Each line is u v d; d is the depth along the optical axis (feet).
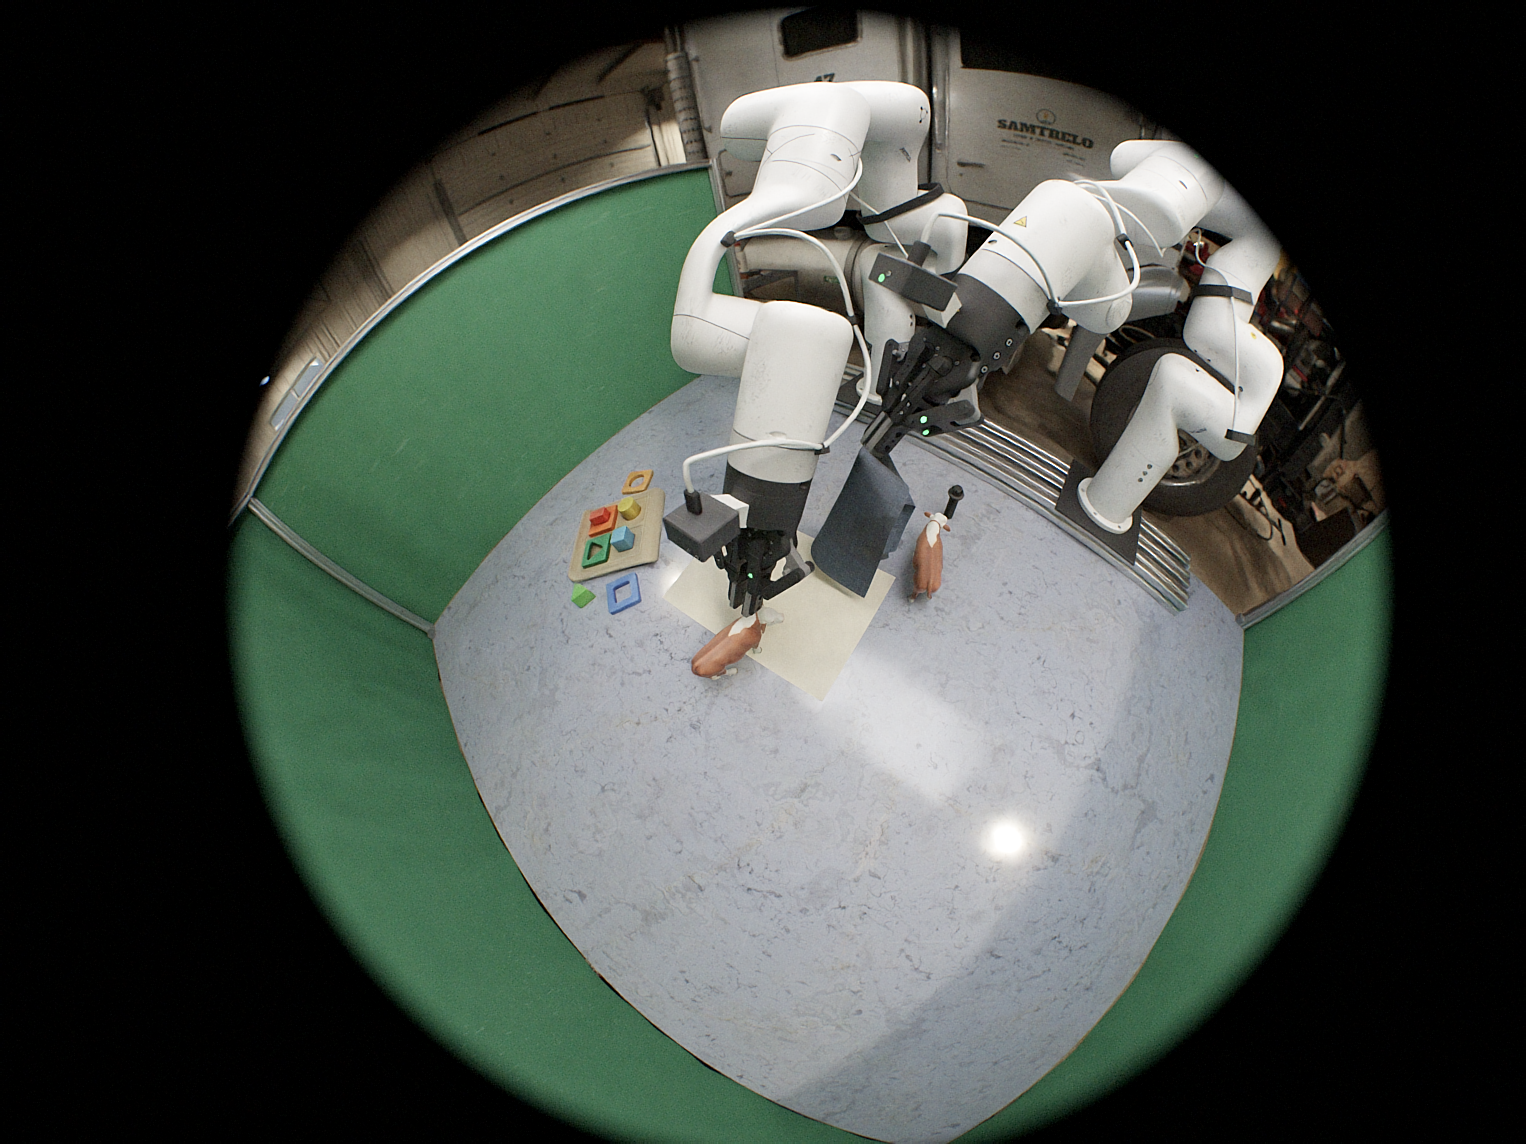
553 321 1.493
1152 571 1.389
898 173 0.720
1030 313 0.542
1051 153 1.480
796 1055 0.622
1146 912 0.695
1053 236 0.381
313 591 0.641
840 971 0.864
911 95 0.304
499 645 1.659
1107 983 0.547
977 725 1.304
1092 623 1.439
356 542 1.000
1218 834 0.702
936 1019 0.677
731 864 1.121
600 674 1.537
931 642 1.491
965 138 1.975
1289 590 0.802
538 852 1.106
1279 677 0.756
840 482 1.962
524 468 1.986
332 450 0.620
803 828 1.182
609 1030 0.521
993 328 0.587
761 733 1.373
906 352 0.844
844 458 2.055
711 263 0.584
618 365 2.113
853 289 5.564
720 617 1.630
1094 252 0.376
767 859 1.128
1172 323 2.964
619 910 1.000
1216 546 4.425
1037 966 0.728
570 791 1.266
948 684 1.398
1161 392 0.842
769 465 0.806
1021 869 0.987
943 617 1.539
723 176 4.131
